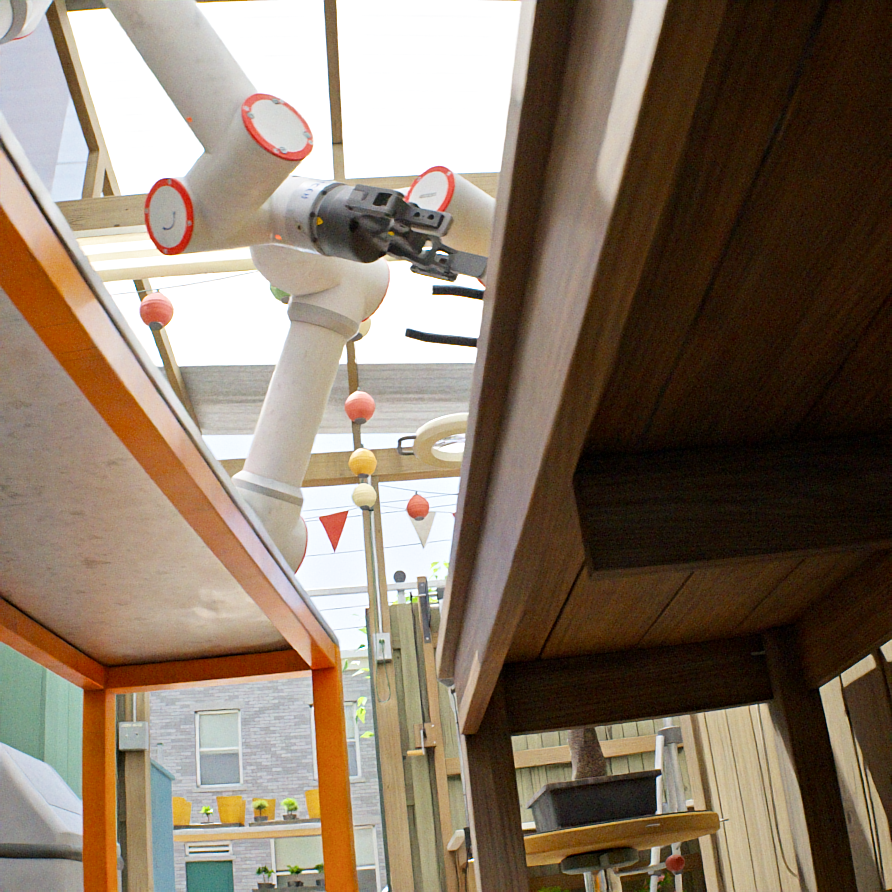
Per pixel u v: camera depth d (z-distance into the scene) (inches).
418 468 179.75
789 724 56.09
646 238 17.16
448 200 42.27
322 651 51.51
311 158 128.99
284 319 161.74
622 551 32.92
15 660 120.86
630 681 58.34
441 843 148.94
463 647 49.50
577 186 18.73
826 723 56.24
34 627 47.34
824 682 55.74
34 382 28.84
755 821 73.49
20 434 31.45
